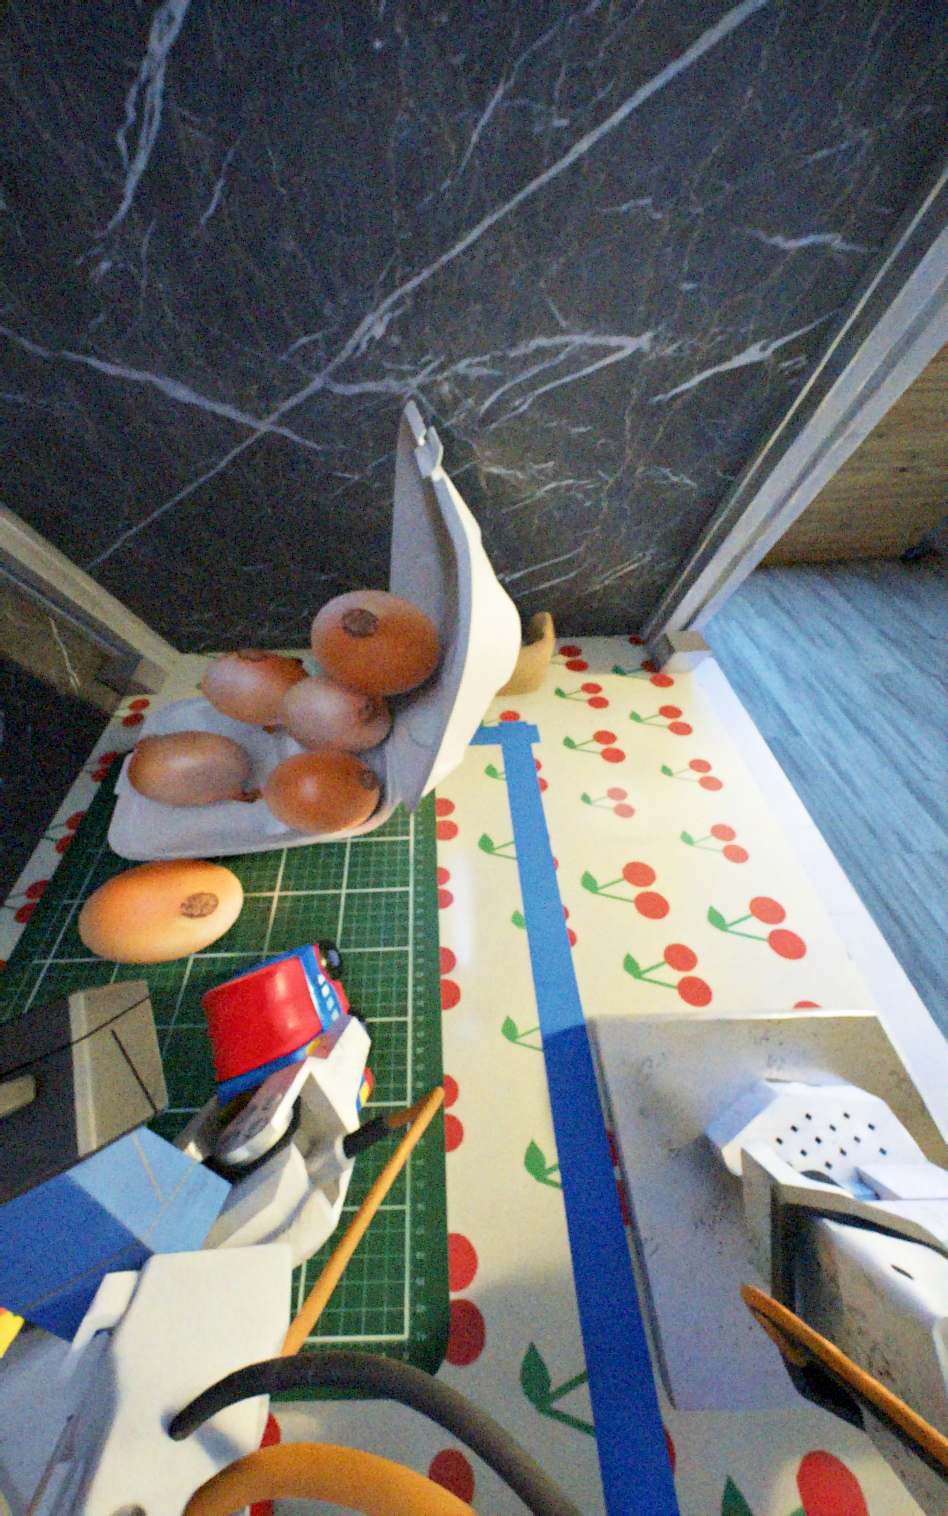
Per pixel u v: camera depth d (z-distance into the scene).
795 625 1.414
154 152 0.140
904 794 1.028
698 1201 0.176
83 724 0.339
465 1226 0.182
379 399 0.210
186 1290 0.071
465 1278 0.173
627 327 0.186
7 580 0.281
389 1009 0.228
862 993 0.227
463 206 0.152
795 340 0.193
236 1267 0.077
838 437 0.210
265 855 0.283
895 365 0.182
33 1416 0.073
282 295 0.173
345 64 0.126
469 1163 0.193
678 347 0.194
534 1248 0.177
